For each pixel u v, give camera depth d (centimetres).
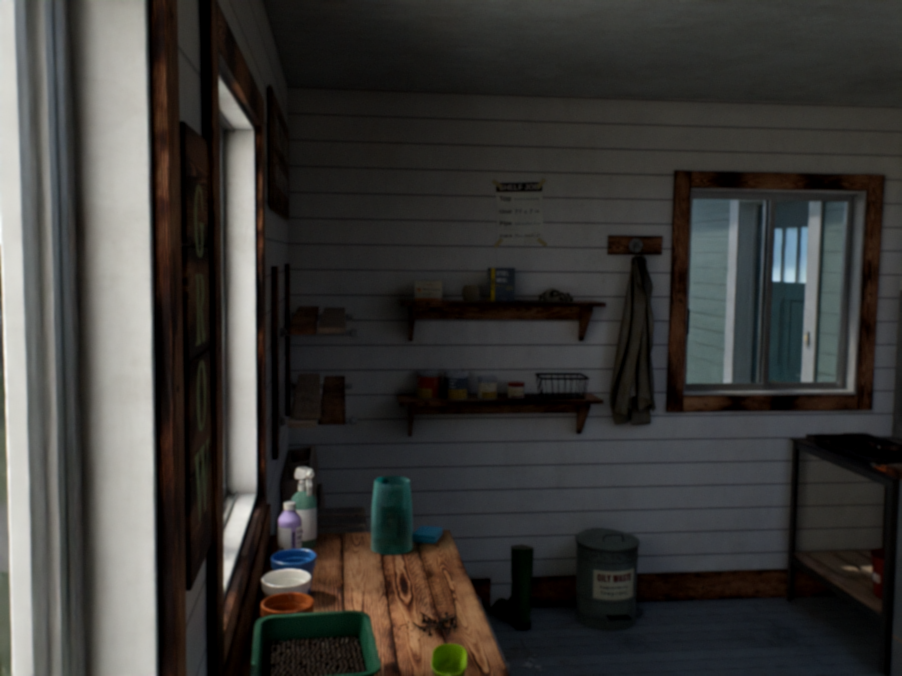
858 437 411.7
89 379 102.4
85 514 103.7
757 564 442.7
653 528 434.1
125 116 100.5
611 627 401.7
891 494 358.1
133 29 99.8
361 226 403.6
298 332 280.3
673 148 419.2
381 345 409.4
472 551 423.3
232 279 235.3
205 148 133.1
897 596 348.3
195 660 135.6
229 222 234.0
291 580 202.0
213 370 143.4
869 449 396.8
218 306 146.1
